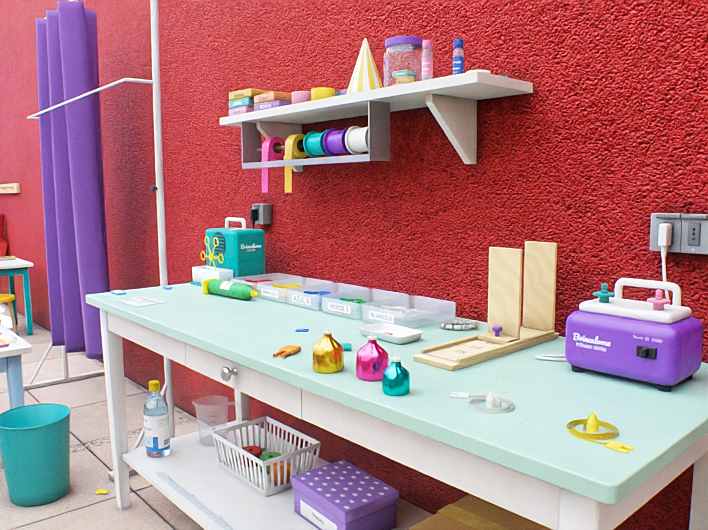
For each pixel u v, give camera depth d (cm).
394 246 185.2
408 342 137.0
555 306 146.3
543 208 146.5
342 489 161.3
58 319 326.8
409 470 188.3
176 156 288.2
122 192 342.0
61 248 307.5
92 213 294.5
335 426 113.4
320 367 113.9
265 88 229.0
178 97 282.1
